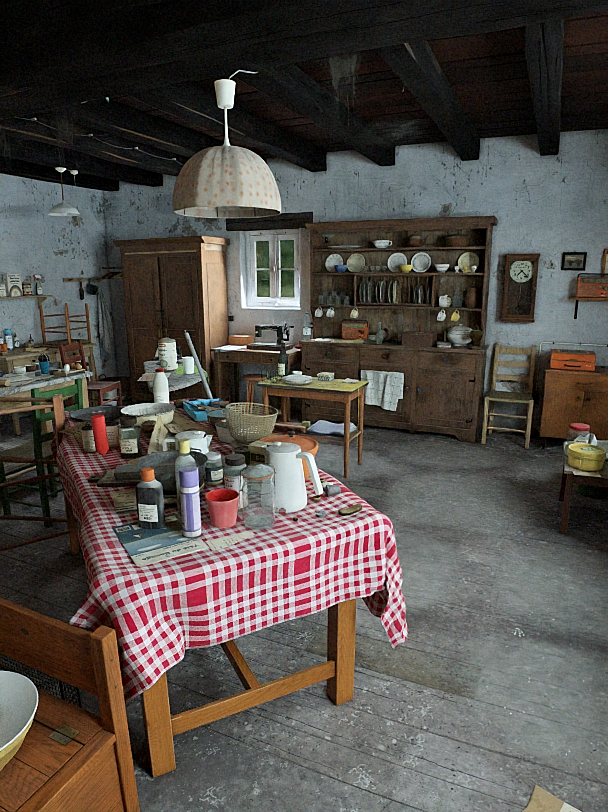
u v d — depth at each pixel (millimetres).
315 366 5559
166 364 3912
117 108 3774
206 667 2140
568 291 4826
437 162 5039
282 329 5725
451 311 5283
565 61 3030
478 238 5027
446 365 4999
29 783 1163
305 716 1892
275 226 5872
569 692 1976
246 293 6329
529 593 2631
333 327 5836
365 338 5569
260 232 6088
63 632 1319
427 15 1395
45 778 1178
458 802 1555
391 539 1777
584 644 2245
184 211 1938
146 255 6051
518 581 2738
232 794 1588
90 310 6775
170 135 4314
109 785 1319
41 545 3123
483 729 1821
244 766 1686
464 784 1614
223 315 6255
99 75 1814
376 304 5382
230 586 1489
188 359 3756
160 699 1589
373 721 1868
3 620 1425
